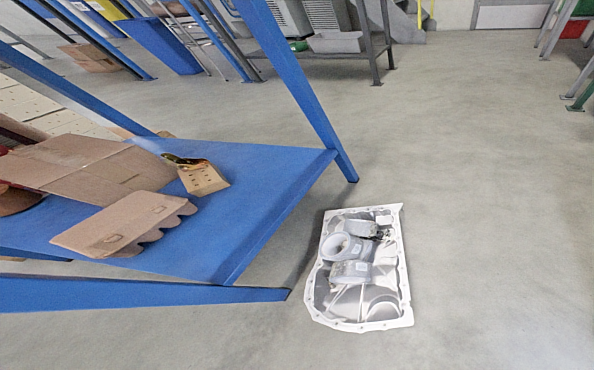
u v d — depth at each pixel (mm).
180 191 513
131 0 3026
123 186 464
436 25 2721
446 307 500
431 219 678
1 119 612
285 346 458
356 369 427
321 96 1407
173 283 289
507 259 576
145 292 253
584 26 2131
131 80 1796
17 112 599
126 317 510
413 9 2604
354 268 453
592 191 736
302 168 558
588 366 417
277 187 510
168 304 279
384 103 1296
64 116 673
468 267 565
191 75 1833
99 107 615
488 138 988
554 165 839
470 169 840
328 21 2479
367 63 1890
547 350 437
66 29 3588
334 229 597
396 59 1944
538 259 573
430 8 2604
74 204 495
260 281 559
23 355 464
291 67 399
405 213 699
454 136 1011
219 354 452
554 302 499
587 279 532
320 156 592
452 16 2645
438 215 688
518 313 486
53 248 413
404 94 1380
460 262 575
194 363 443
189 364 442
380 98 1350
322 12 2404
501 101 1256
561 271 548
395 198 747
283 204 471
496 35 2482
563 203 704
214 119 1229
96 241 343
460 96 1327
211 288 331
